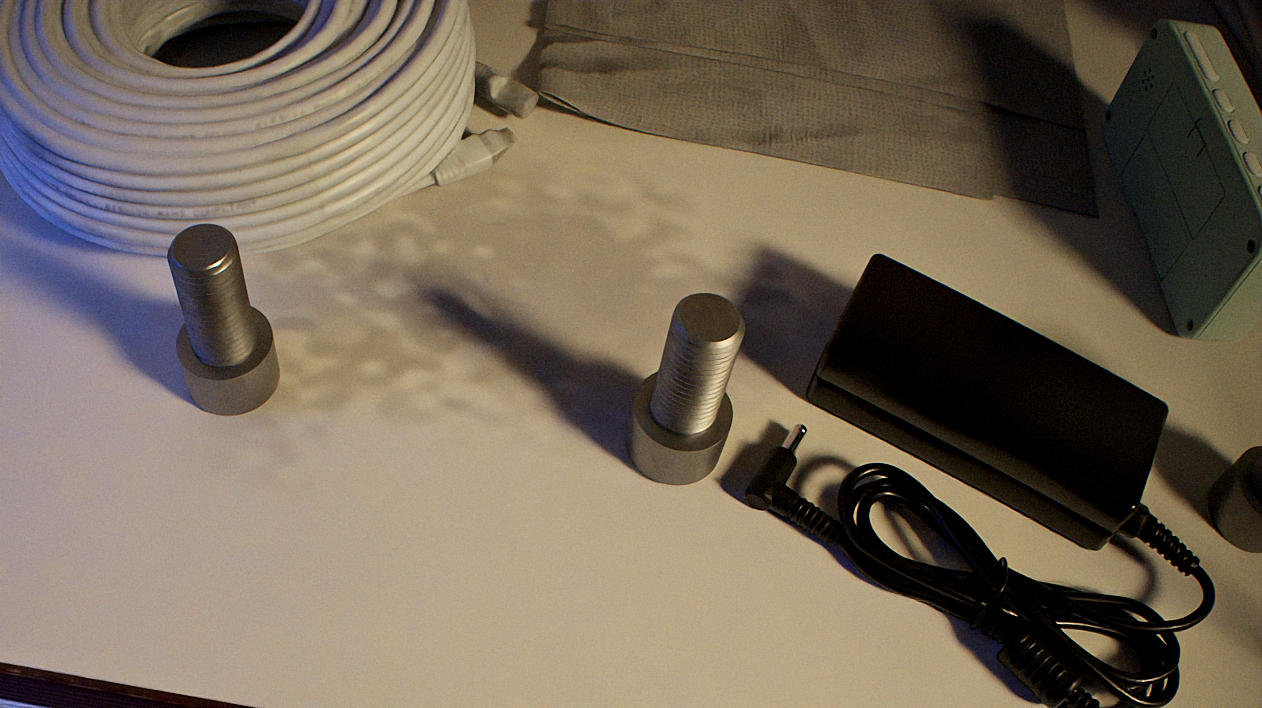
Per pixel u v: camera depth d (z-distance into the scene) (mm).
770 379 406
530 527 388
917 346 375
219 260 344
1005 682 369
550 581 382
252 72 382
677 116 444
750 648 374
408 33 384
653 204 432
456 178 428
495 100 440
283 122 376
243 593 383
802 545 385
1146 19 474
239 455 399
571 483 393
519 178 435
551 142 443
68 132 380
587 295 416
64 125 380
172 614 381
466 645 376
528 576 383
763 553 385
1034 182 436
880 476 393
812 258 424
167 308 419
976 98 447
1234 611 376
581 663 373
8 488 397
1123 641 370
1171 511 389
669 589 381
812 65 452
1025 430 365
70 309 420
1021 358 374
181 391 408
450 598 381
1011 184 436
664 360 352
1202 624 375
